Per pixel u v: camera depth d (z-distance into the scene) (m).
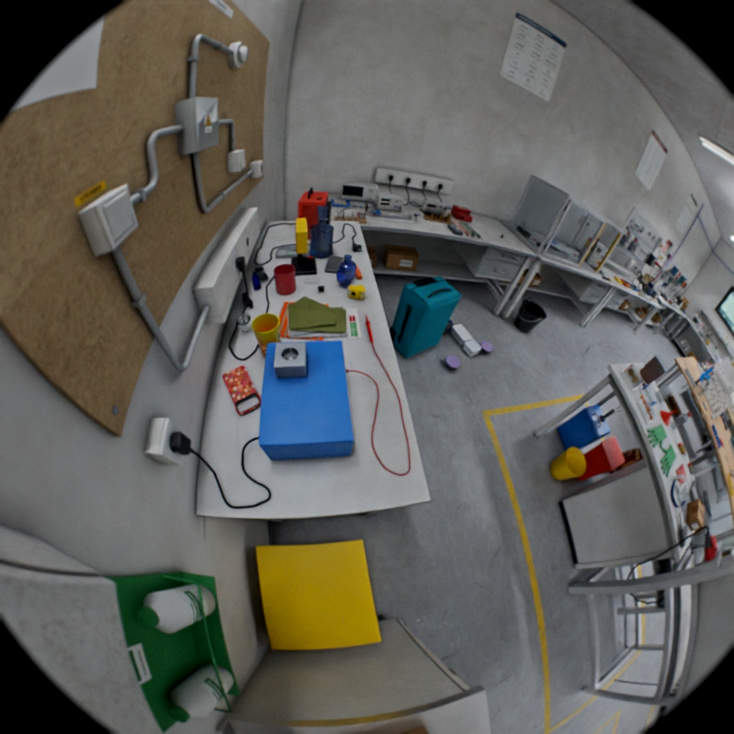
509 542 1.225
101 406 0.214
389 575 1.073
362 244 1.252
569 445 1.619
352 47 0.814
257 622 0.558
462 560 1.151
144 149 0.195
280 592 0.605
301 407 0.542
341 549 0.736
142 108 0.132
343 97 1.198
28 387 0.093
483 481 1.459
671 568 0.510
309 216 1.138
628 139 1.134
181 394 0.487
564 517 1.312
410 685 0.314
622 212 2.044
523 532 1.266
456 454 1.550
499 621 0.907
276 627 0.519
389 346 0.848
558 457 1.511
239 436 0.591
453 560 1.149
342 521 1.221
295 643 0.494
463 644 0.822
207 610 0.253
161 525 0.312
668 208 1.747
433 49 0.839
